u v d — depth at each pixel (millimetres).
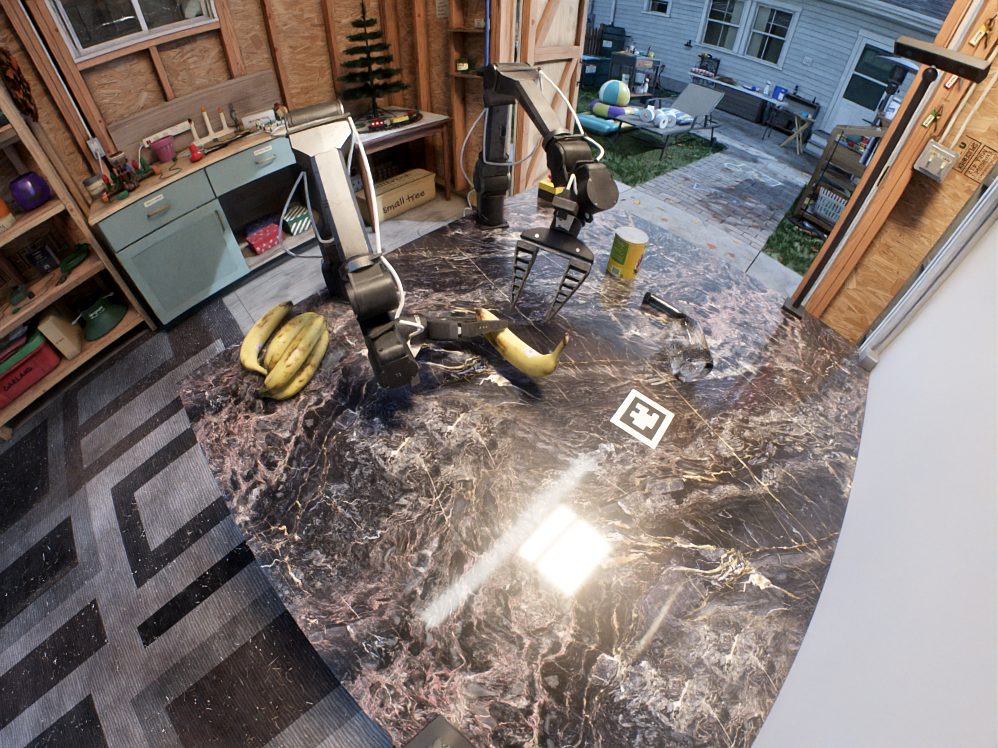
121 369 1593
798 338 765
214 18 1286
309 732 798
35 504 1076
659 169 3332
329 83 2096
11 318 1086
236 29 1447
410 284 813
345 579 449
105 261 1360
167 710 751
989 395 287
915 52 344
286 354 582
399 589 447
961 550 231
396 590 446
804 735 261
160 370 1595
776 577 450
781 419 622
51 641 777
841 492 527
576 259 591
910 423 445
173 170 1370
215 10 1258
